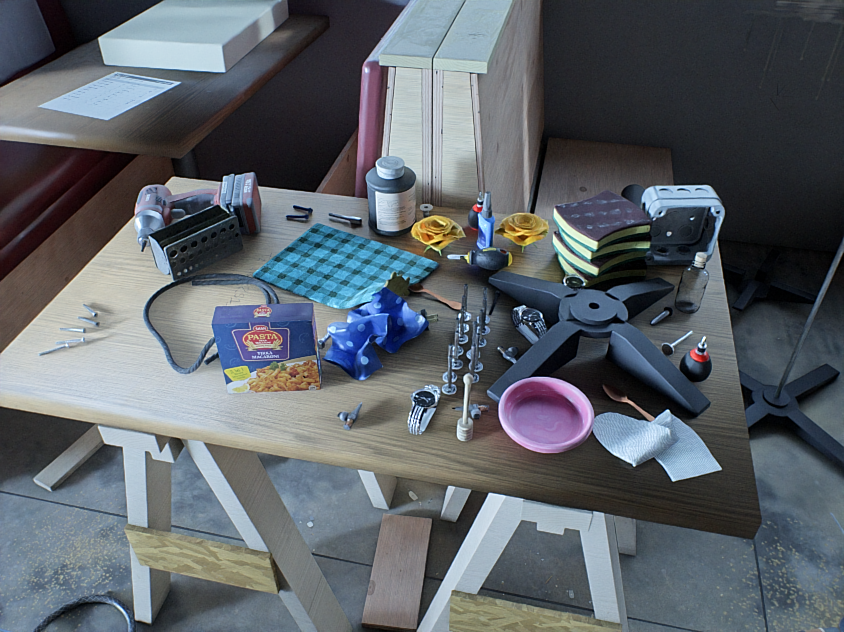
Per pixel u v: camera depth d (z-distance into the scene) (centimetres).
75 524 178.9
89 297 119.3
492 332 112.1
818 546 173.1
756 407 201.2
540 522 94.6
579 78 246.6
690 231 127.6
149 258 127.7
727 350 108.7
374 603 160.8
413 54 127.8
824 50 224.8
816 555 171.3
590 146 254.8
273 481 188.5
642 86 243.7
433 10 146.2
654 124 250.9
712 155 253.3
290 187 300.6
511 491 92.6
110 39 199.4
